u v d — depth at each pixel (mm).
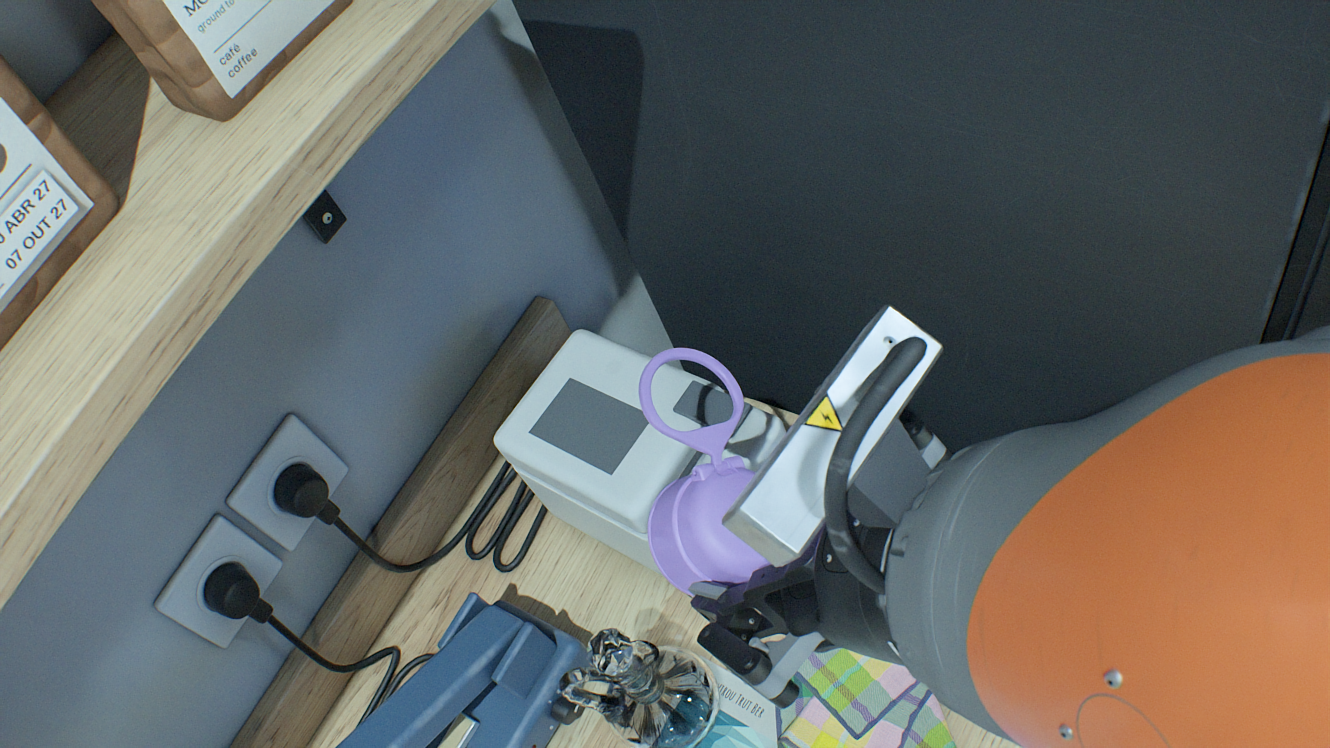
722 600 433
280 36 381
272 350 656
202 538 635
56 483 300
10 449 300
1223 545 176
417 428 808
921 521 296
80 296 339
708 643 415
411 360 780
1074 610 212
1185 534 187
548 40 697
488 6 415
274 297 645
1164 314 597
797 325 856
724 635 410
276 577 712
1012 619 238
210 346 609
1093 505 220
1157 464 209
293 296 659
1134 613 192
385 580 789
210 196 350
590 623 757
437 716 609
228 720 700
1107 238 572
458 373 833
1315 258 521
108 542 574
